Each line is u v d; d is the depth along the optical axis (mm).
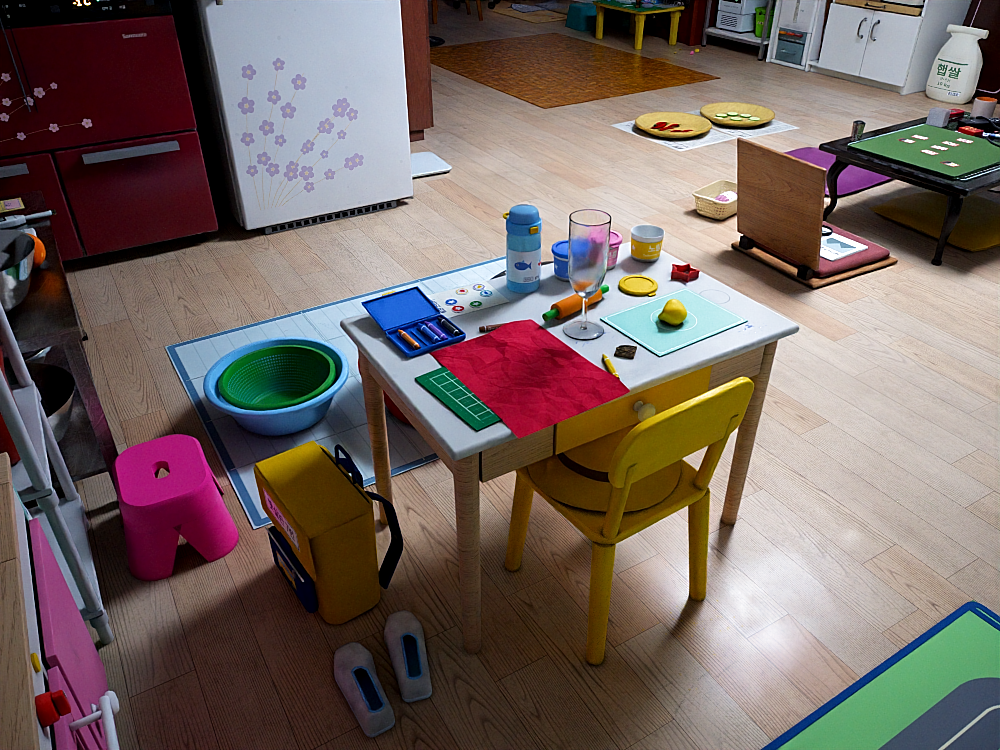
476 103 4629
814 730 1294
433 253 2874
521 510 1487
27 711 764
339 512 1369
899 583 1562
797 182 2491
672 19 5949
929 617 1492
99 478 1836
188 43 2880
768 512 1732
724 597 1534
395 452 1907
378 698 1337
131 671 1399
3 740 739
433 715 1325
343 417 2028
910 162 2766
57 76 2429
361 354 1463
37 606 1221
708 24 5908
